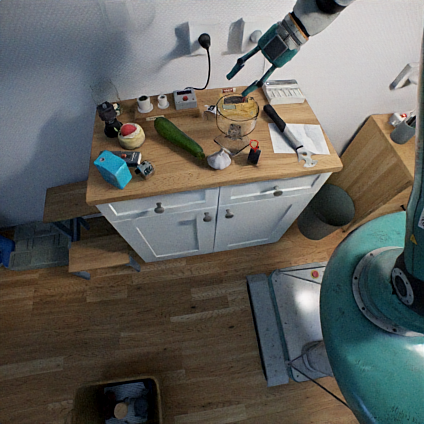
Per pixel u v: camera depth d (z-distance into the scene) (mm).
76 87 731
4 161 955
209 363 1160
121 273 1373
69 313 1265
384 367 354
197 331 1233
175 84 797
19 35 574
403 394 339
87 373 1131
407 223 236
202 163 668
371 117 1045
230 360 1165
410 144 963
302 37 393
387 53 786
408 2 658
